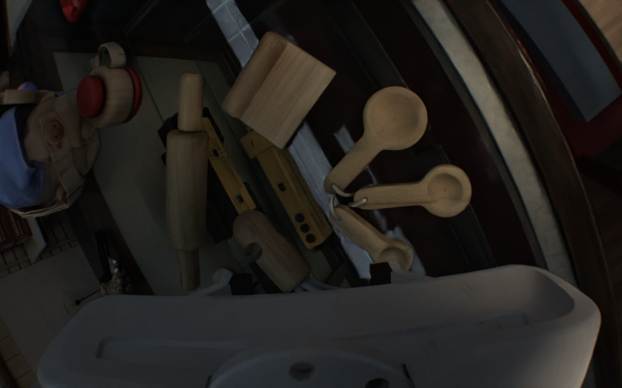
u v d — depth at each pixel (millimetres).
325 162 895
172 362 95
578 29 692
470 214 777
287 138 263
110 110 280
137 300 133
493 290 121
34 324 1287
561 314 86
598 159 944
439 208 232
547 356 71
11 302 1222
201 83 263
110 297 135
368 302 126
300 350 78
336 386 79
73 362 84
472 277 134
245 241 265
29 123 254
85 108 272
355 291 136
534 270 126
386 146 235
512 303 109
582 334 72
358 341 106
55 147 277
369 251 255
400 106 231
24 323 1237
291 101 253
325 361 78
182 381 82
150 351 101
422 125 225
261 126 264
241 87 251
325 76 243
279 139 264
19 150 234
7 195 280
